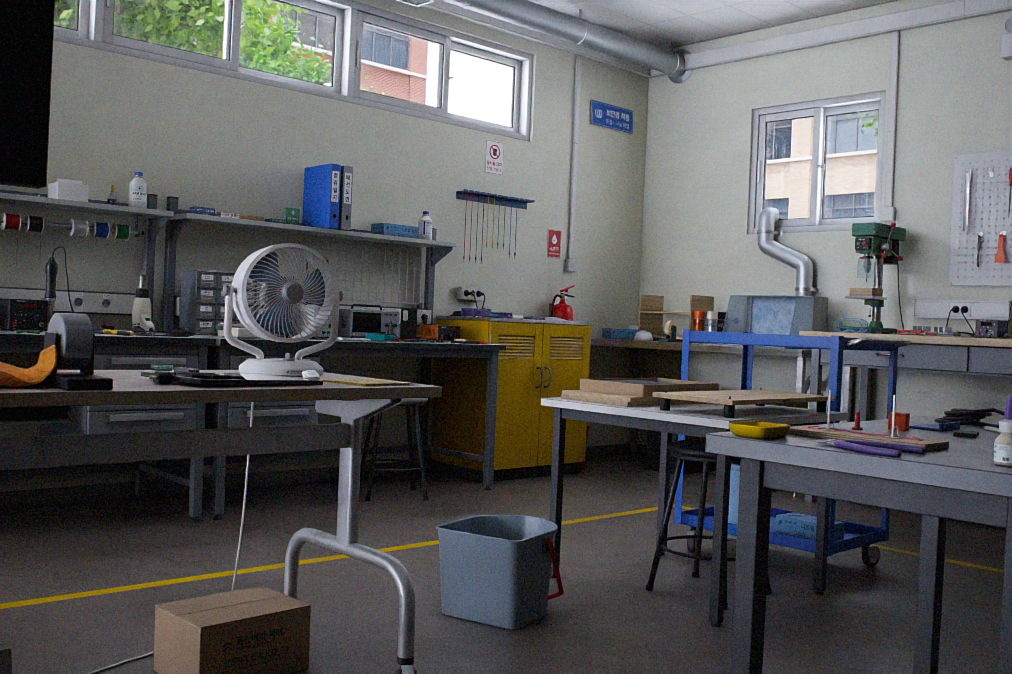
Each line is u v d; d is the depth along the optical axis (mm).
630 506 4852
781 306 5710
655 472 6042
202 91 4649
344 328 4942
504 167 5980
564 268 6368
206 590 3067
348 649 2584
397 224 5208
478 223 5856
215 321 4471
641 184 6859
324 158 5119
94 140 4315
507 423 5423
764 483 1278
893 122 5539
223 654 2254
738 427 1274
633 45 6222
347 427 2465
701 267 6512
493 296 5959
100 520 3992
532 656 2593
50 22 428
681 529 4340
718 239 6418
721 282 6394
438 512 4493
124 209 4170
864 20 5648
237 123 4778
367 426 5369
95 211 4230
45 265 3902
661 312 6342
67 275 3904
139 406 3858
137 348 3853
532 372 5539
